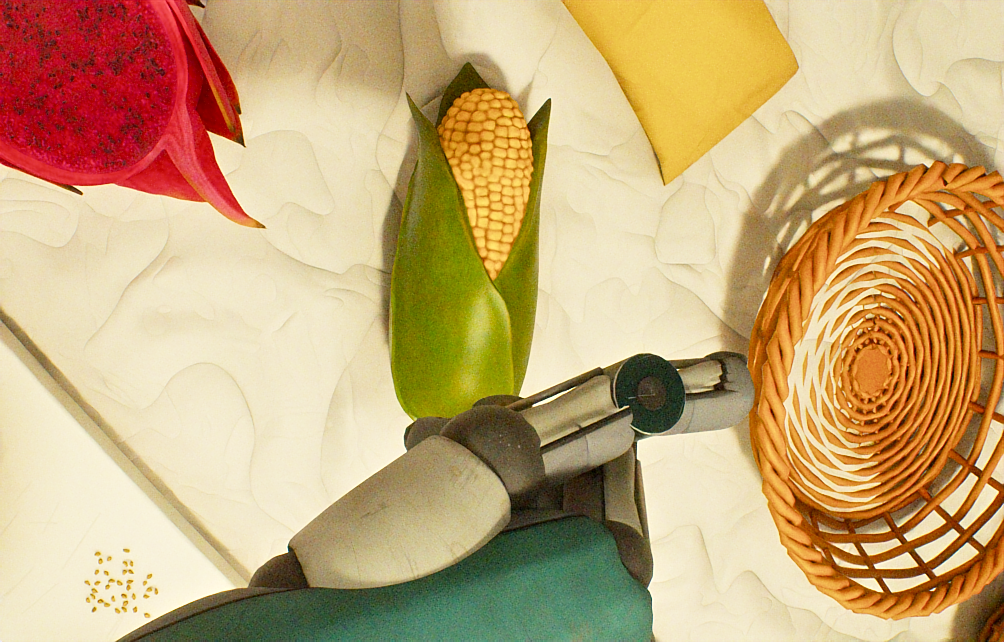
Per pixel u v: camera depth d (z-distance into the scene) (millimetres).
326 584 186
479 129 425
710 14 428
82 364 458
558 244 493
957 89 517
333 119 458
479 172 424
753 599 558
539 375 506
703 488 536
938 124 516
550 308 499
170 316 462
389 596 184
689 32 429
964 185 461
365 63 456
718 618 556
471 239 423
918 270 529
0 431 437
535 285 448
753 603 559
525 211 433
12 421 437
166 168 386
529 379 505
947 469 570
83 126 383
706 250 505
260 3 440
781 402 463
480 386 438
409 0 454
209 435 478
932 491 570
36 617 459
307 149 459
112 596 463
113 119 379
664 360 228
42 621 460
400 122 465
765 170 504
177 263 458
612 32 435
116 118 379
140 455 473
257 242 463
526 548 198
